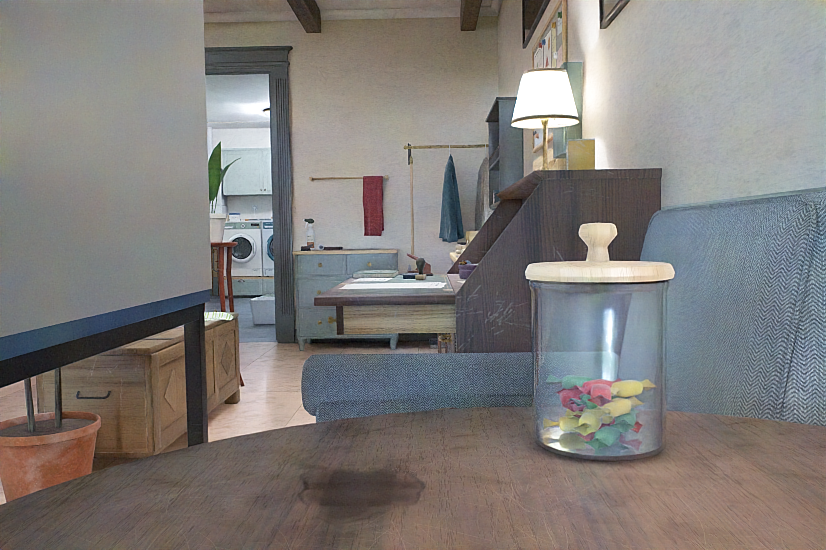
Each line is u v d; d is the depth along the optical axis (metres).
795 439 0.576
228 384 3.794
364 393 1.439
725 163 1.440
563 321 1.774
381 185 6.041
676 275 1.179
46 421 2.537
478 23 6.050
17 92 0.905
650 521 0.417
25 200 0.920
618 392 0.558
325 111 6.119
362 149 6.130
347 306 1.807
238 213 11.035
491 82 6.075
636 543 0.388
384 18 6.063
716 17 1.474
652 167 1.912
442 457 0.544
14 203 0.896
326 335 5.751
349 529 0.413
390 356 1.481
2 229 0.871
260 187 11.107
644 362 1.277
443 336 2.069
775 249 0.875
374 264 5.707
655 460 0.529
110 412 2.774
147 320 1.332
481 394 1.435
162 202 1.370
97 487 0.490
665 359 1.176
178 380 3.050
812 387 0.829
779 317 0.855
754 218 0.951
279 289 6.212
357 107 6.111
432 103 6.095
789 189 1.185
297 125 6.131
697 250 1.112
